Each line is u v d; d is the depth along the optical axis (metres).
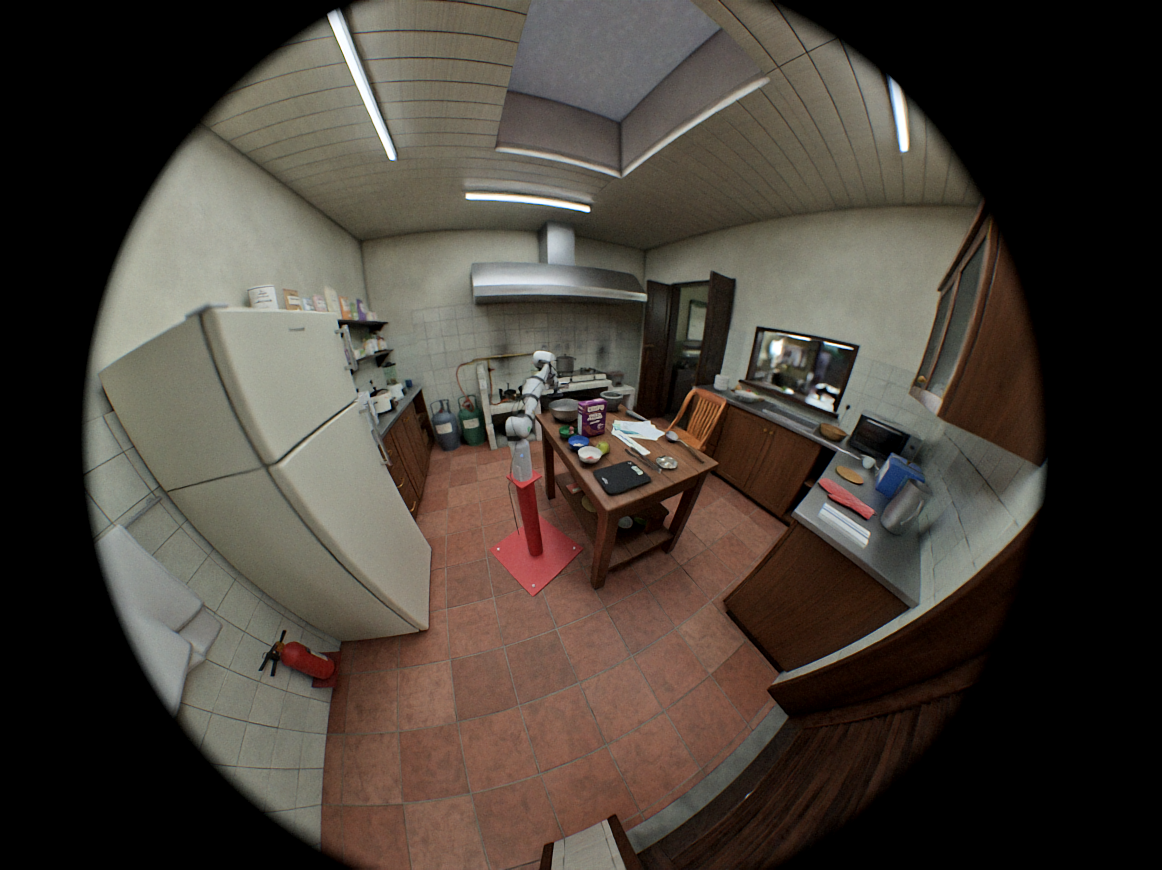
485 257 2.180
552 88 0.634
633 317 3.262
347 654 0.687
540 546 1.404
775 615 0.676
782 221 1.131
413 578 0.975
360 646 0.749
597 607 1.111
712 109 0.445
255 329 0.284
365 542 0.680
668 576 1.249
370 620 0.718
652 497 0.887
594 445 1.223
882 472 0.624
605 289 2.242
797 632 0.561
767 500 1.567
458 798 0.281
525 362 2.967
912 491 0.344
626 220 1.902
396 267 1.844
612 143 1.006
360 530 0.671
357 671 0.632
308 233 0.803
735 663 0.715
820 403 1.414
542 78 0.555
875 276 0.689
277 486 0.378
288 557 0.448
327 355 0.611
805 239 1.038
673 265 2.451
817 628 0.485
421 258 1.912
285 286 0.726
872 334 0.842
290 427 0.418
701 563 1.298
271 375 0.351
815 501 0.640
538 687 0.736
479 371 2.319
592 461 1.026
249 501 0.337
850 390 1.089
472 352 2.639
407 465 1.678
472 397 2.898
